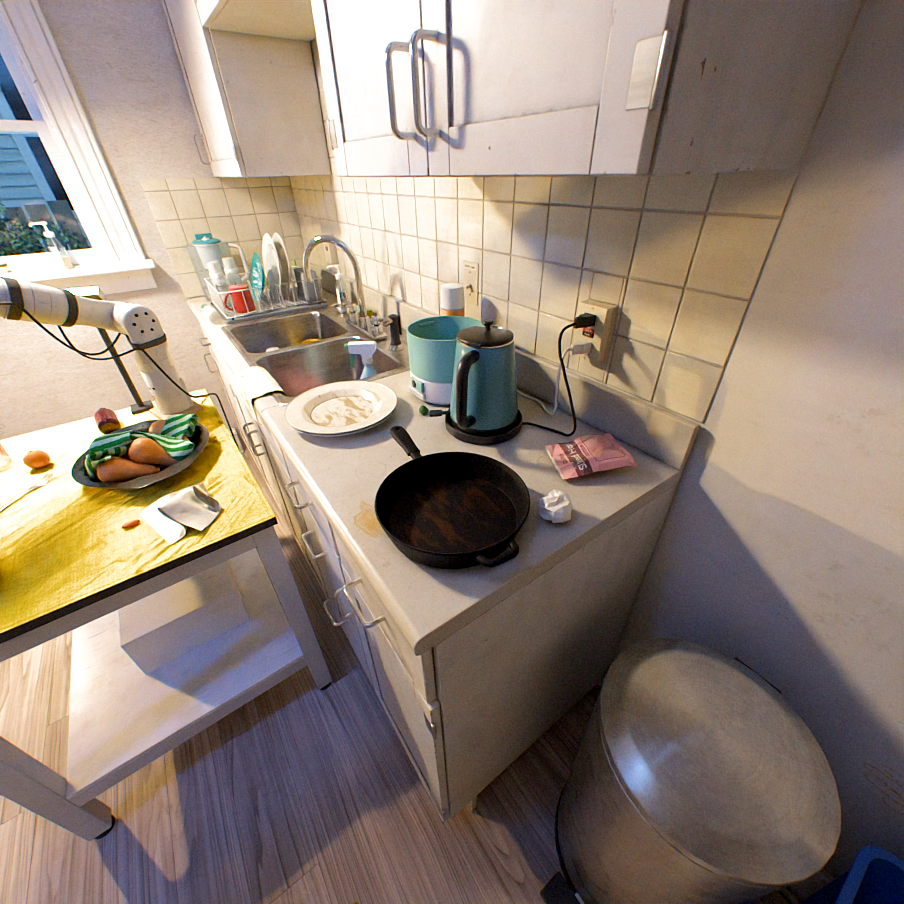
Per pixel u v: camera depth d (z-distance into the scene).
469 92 0.513
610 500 0.742
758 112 0.436
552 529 0.687
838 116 0.498
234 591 1.231
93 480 1.011
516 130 0.470
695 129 0.393
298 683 1.379
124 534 0.897
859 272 0.528
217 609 1.224
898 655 0.638
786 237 0.575
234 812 1.106
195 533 0.894
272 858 1.030
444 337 1.135
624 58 0.357
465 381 0.779
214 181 1.888
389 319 1.316
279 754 1.213
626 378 0.859
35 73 1.469
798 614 0.740
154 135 1.716
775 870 0.532
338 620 1.433
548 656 0.866
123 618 1.162
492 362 0.819
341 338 1.495
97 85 1.572
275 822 1.087
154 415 1.330
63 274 1.696
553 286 0.932
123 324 1.137
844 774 0.774
